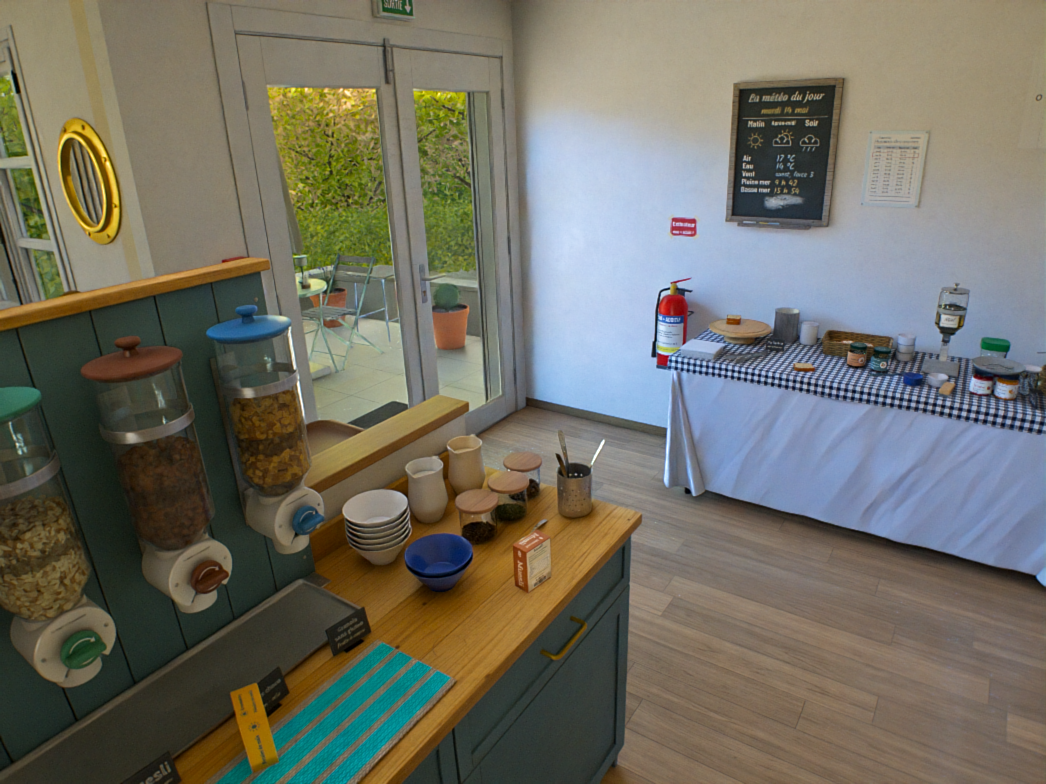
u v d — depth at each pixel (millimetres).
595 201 3770
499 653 1193
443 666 1168
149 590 1123
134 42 2119
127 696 1107
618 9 3339
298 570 1397
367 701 1092
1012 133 2604
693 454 3218
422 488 1559
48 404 942
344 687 1122
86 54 2135
